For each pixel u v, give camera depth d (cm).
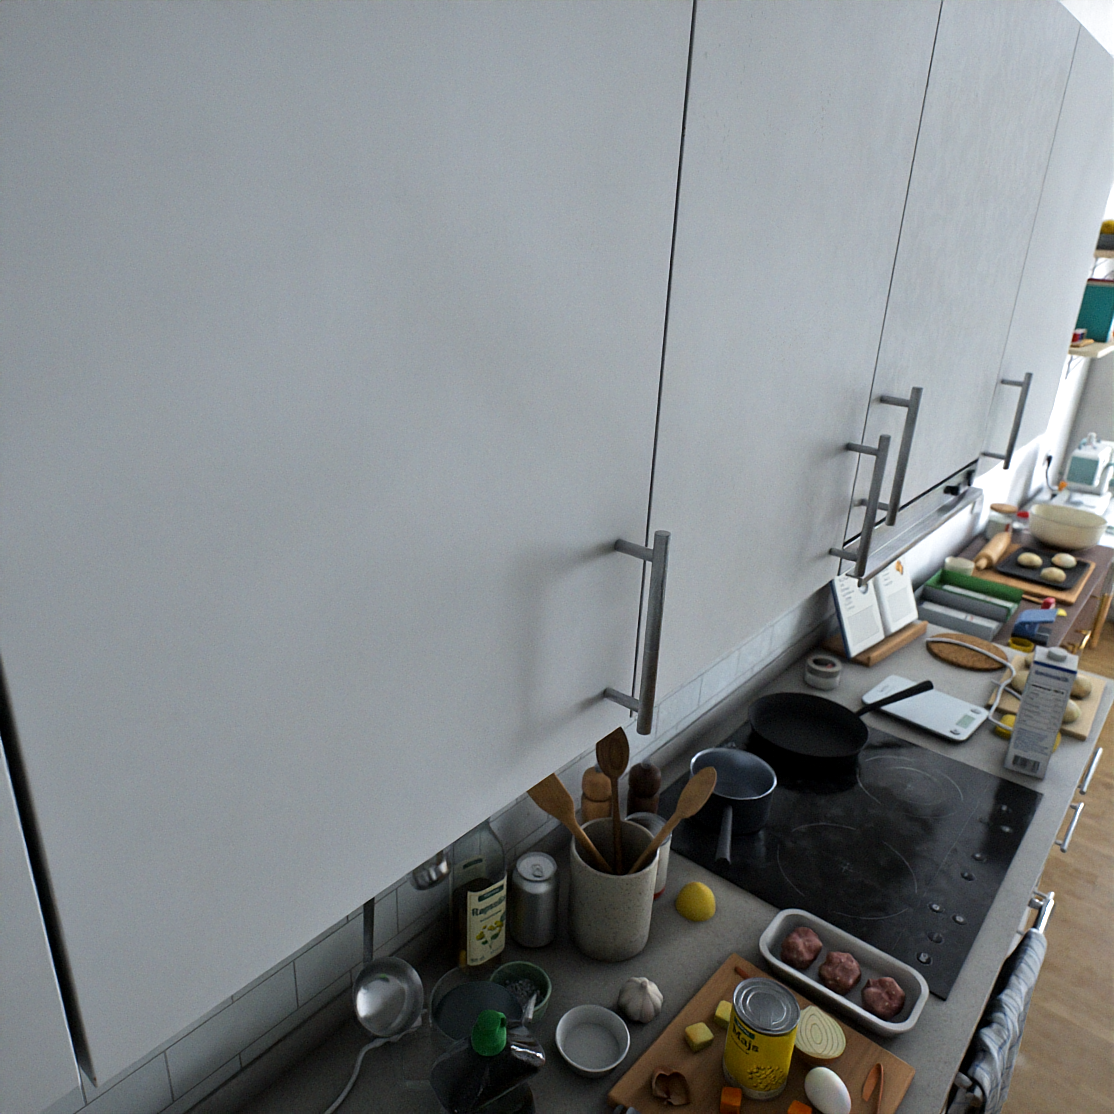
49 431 31.2
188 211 32.9
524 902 113.7
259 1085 95.9
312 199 36.8
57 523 32.2
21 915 35.2
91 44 28.9
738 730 169.4
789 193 69.5
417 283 42.4
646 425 62.3
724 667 167.8
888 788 153.8
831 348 84.8
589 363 55.0
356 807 49.3
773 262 70.6
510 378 49.6
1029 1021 214.6
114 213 30.9
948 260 105.6
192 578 37.2
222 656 39.5
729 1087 95.2
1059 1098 195.6
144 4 29.8
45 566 32.3
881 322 93.5
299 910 48.0
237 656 40.1
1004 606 246.6
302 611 42.4
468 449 48.5
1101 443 366.2
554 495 55.9
